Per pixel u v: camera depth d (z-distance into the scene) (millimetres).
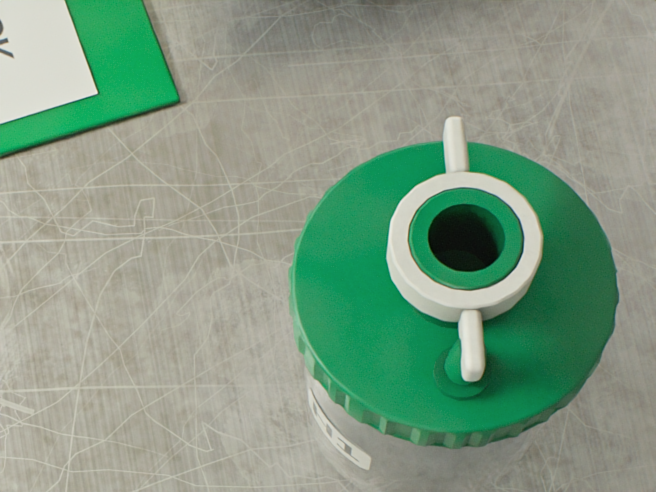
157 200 496
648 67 484
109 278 492
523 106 486
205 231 491
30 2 514
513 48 491
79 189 500
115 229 496
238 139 497
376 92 494
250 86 500
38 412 486
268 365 479
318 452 471
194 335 484
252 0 507
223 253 489
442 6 498
